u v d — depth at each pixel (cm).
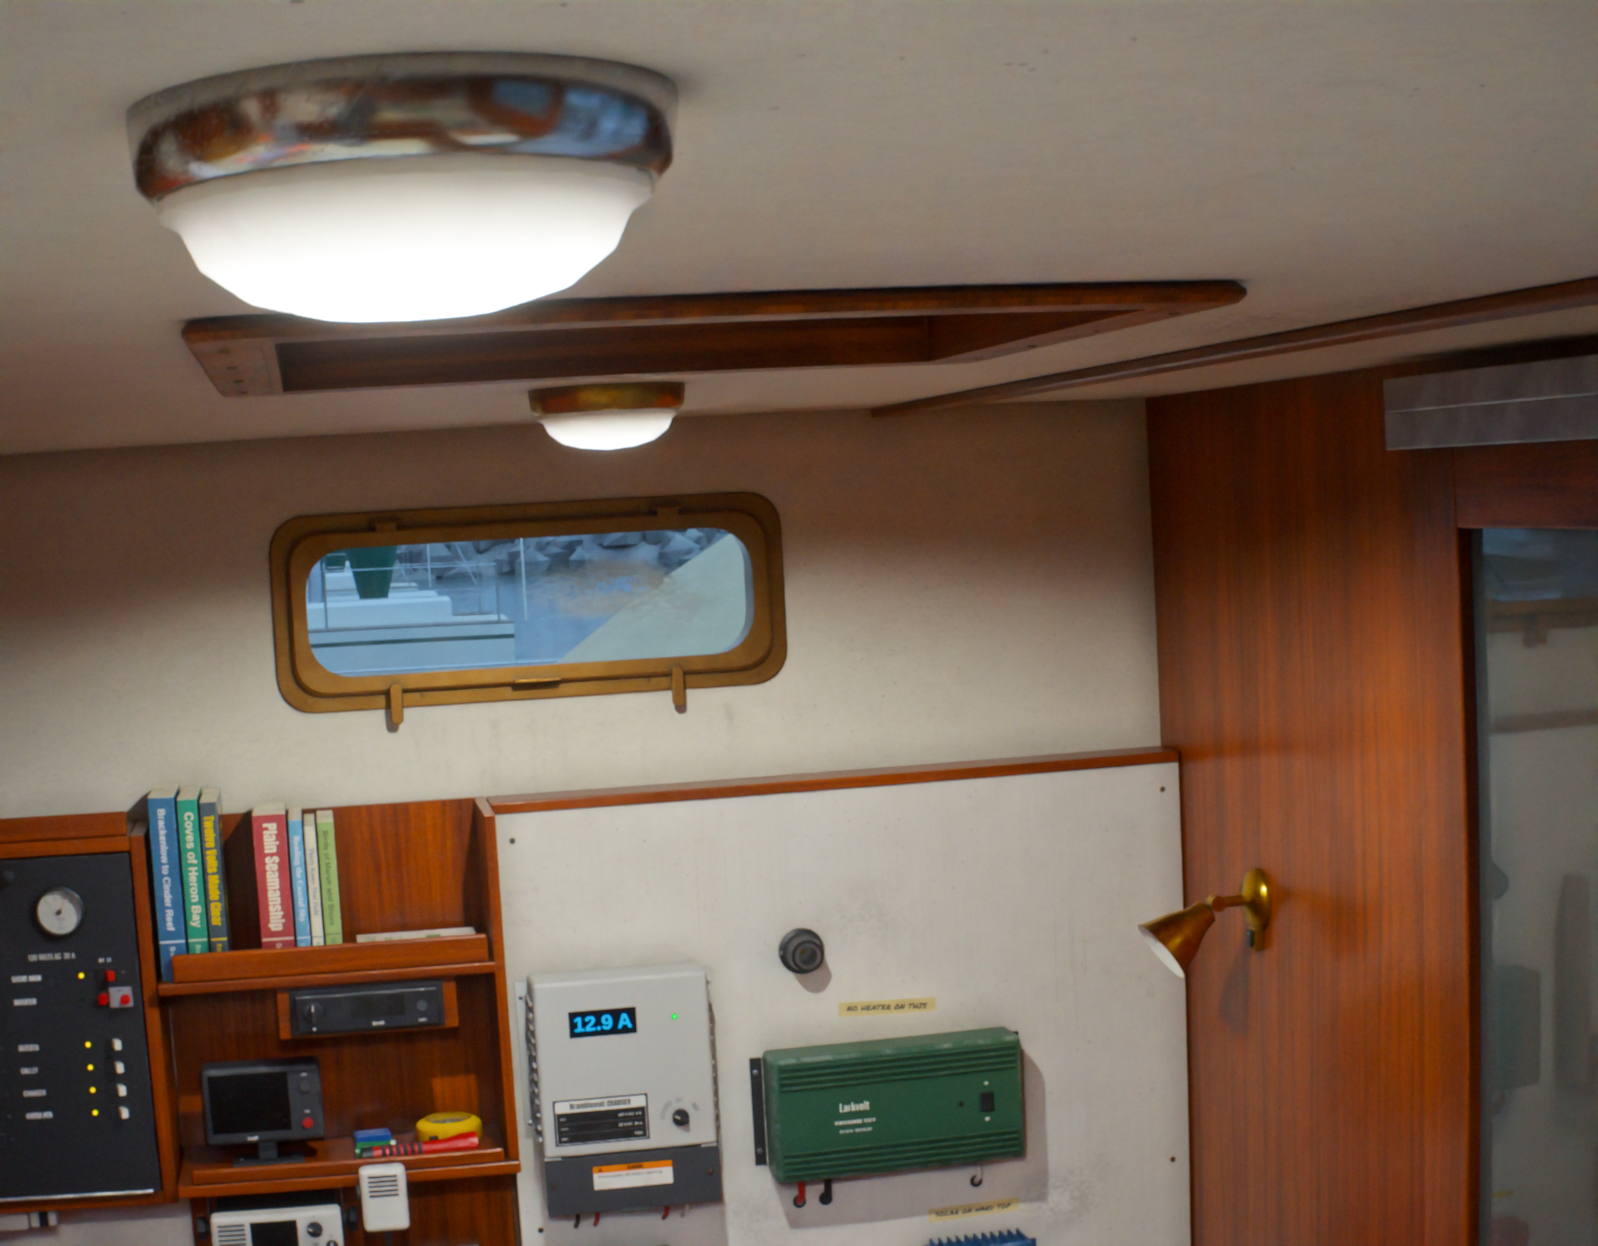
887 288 127.3
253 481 299.0
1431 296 148.5
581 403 212.9
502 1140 299.3
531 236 57.4
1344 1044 269.1
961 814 311.8
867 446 315.0
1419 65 61.6
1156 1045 318.8
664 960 304.6
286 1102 289.4
